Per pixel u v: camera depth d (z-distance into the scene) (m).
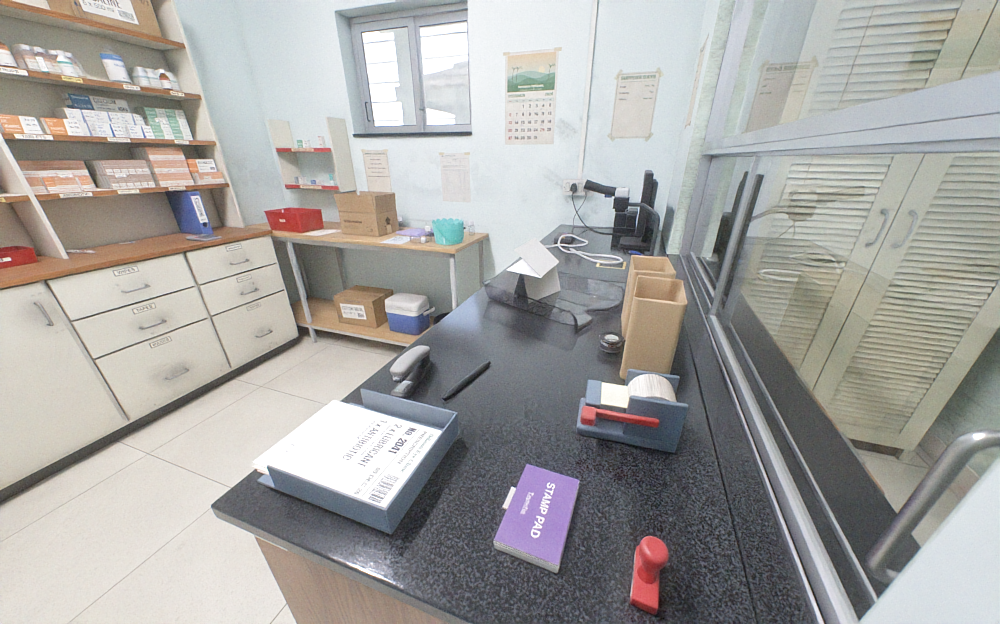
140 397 1.813
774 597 0.333
